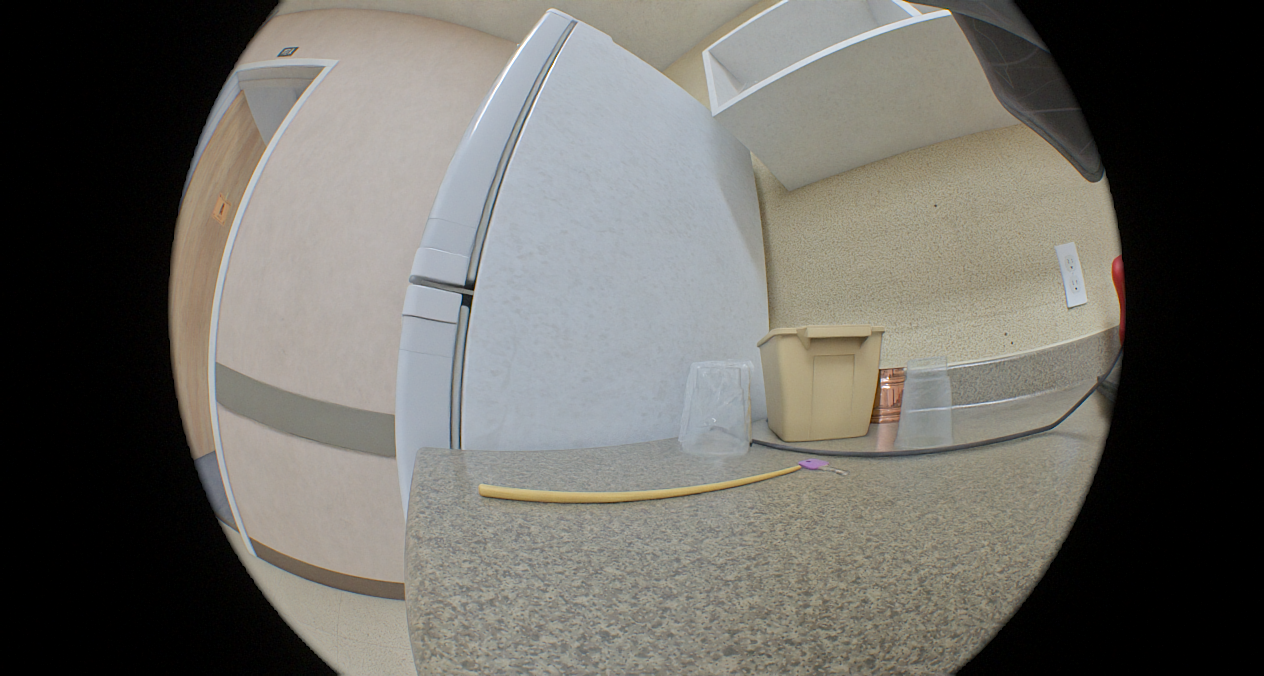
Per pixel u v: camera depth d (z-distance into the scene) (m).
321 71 0.355
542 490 0.147
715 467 0.216
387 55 0.578
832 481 0.153
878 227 0.458
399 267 0.707
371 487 0.511
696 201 0.471
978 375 0.251
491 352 0.240
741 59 0.505
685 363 0.397
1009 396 0.188
